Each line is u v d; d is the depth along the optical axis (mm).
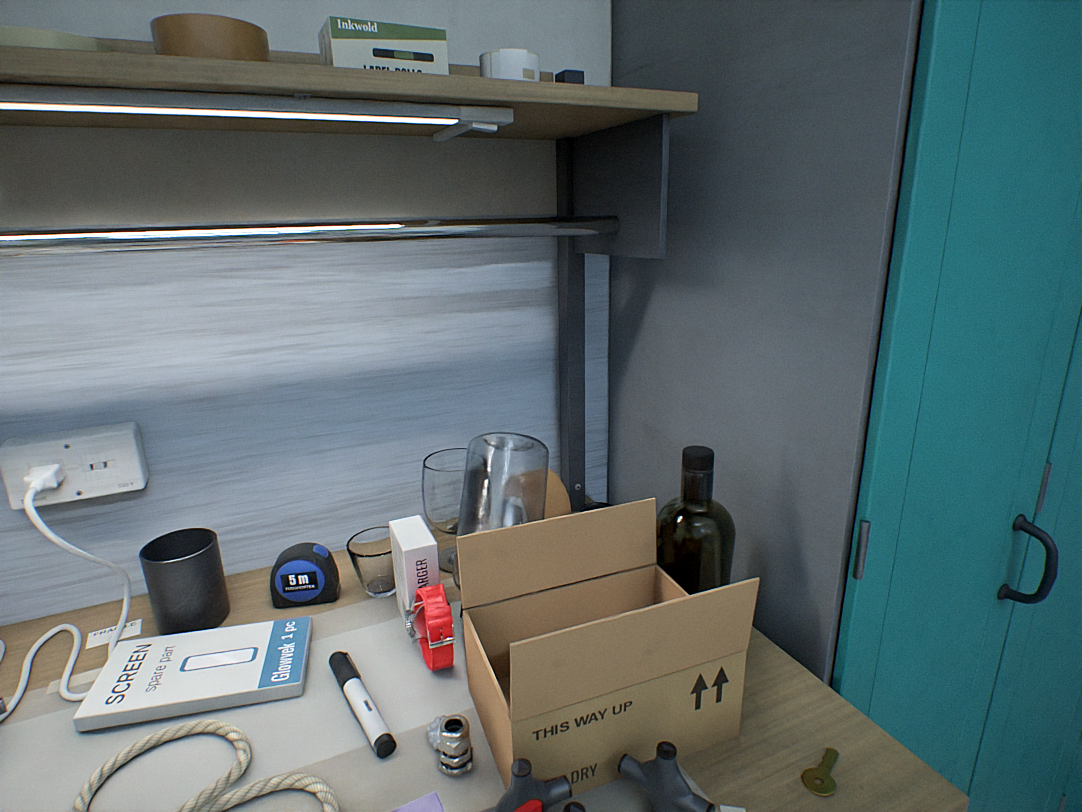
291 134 684
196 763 500
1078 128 550
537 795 414
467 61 743
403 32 568
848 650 603
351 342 769
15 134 585
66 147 604
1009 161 520
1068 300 612
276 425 756
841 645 609
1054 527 724
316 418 774
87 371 659
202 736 526
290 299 727
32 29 427
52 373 646
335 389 775
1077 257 600
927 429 566
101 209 629
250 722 541
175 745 518
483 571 549
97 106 432
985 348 573
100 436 648
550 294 868
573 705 441
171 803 465
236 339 713
